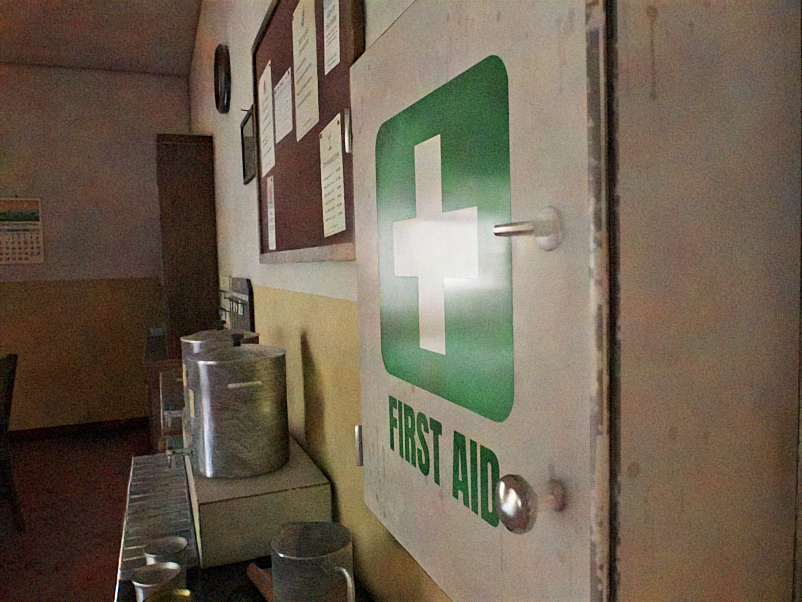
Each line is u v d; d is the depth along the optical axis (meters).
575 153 0.269
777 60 0.298
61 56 4.401
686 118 0.277
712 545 0.297
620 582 0.276
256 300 2.120
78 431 4.794
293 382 1.593
